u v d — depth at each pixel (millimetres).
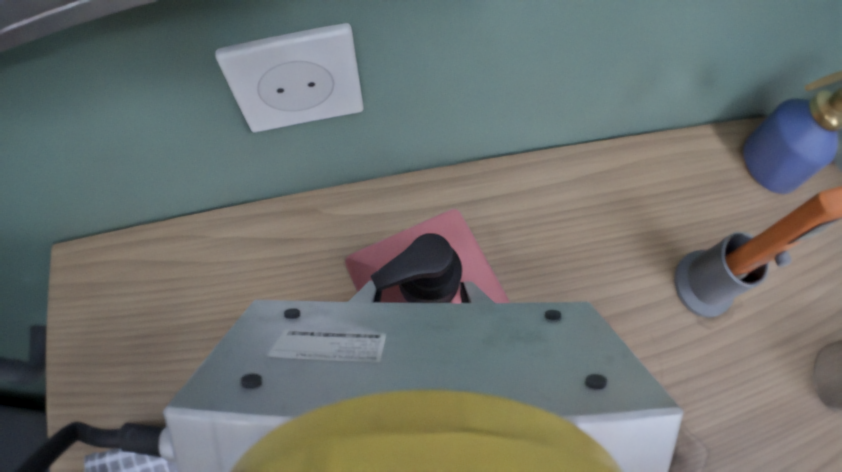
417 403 79
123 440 125
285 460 65
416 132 409
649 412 114
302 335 156
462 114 399
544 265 428
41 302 555
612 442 114
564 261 430
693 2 317
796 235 285
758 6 328
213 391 120
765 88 450
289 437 78
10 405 1140
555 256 432
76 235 427
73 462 346
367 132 394
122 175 363
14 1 146
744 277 387
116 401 370
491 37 321
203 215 440
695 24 341
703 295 396
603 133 476
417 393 82
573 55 354
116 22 234
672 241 439
